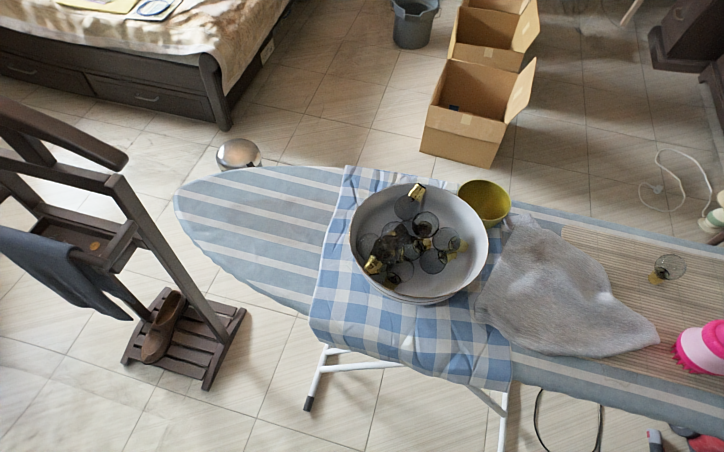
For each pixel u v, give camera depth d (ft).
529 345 2.157
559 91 8.247
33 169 2.715
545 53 8.993
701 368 1.994
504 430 4.633
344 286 2.345
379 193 2.313
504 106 7.418
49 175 2.723
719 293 2.381
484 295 2.328
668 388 2.079
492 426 4.733
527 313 2.275
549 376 2.099
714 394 2.074
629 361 2.139
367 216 2.326
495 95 7.313
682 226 6.434
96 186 2.665
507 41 8.320
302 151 7.104
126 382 4.878
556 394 4.952
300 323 5.353
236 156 5.626
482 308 2.251
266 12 7.231
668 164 7.197
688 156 7.297
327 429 4.663
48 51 7.006
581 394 2.067
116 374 4.925
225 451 4.508
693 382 2.089
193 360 4.898
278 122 7.490
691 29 8.169
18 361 4.975
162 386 4.868
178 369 4.835
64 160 6.830
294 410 4.764
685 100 8.215
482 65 6.959
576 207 6.579
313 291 2.324
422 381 4.989
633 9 9.420
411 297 1.953
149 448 4.495
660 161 7.233
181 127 7.339
